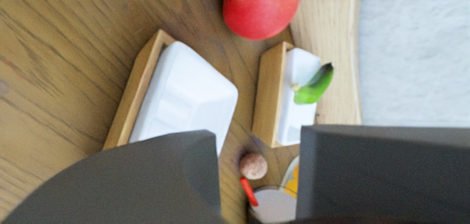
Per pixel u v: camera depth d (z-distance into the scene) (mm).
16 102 157
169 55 164
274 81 290
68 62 173
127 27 195
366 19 308
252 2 206
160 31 170
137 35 202
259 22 215
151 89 168
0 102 152
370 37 321
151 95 165
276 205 328
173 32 223
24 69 157
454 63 326
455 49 316
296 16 327
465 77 336
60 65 170
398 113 392
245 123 318
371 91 378
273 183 397
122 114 179
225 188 315
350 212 50
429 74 339
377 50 330
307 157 69
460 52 317
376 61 341
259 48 310
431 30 305
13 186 164
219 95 215
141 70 174
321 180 58
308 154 68
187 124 221
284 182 413
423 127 53
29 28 154
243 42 287
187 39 235
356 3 289
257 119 316
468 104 360
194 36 239
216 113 215
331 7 295
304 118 335
